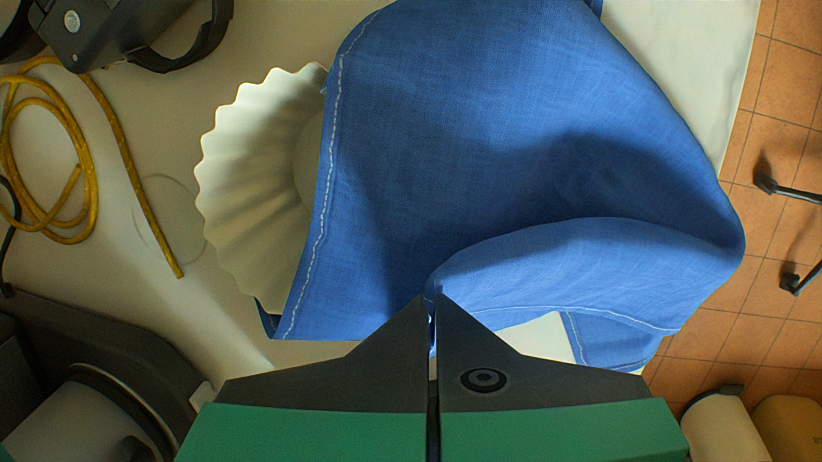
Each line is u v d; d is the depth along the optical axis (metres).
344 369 0.080
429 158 0.152
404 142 0.151
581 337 0.238
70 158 0.257
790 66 0.878
